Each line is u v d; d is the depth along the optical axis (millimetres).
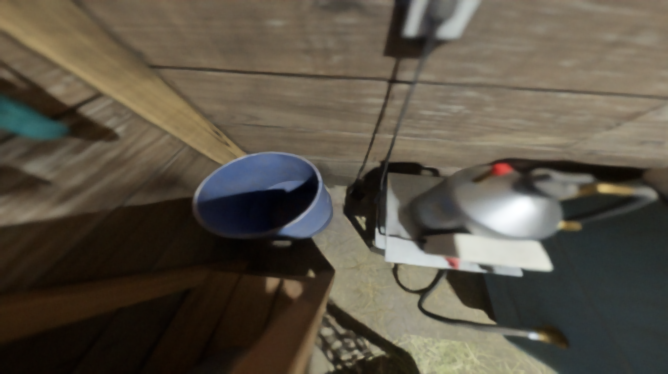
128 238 412
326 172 887
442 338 665
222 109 502
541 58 292
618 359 322
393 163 719
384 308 718
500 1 232
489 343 657
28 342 298
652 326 296
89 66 305
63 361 341
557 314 425
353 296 742
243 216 683
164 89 421
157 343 519
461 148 565
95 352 385
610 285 349
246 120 540
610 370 332
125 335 436
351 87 386
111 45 326
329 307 718
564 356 400
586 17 239
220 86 422
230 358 418
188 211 551
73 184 319
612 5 225
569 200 438
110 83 333
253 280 570
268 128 569
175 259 534
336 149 654
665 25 238
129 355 451
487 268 375
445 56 305
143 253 447
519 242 327
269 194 876
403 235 502
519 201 275
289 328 256
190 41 325
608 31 250
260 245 865
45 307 267
